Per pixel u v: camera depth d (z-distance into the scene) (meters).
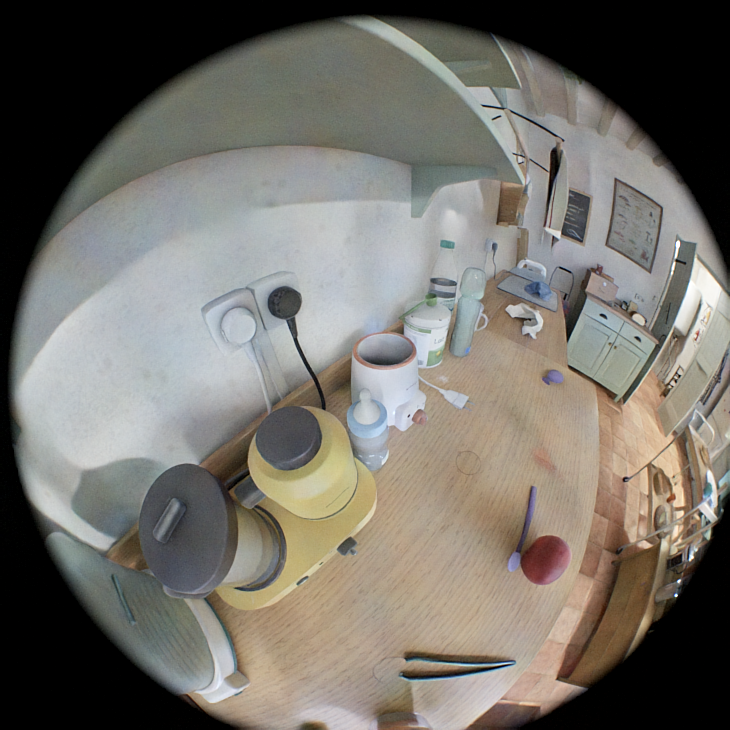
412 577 0.204
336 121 0.109
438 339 0.438
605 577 0.444
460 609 0.163
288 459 0.157
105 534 0.099
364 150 0.215
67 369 0.061
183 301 0.177
